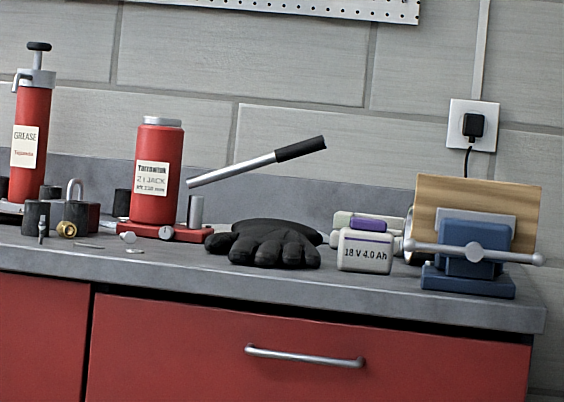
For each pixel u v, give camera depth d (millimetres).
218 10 2241
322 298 1590
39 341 1688
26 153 2170
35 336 1689
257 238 1782
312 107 2216
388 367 1591
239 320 1629
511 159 2146
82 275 1655
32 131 2166
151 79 2273
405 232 1929
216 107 2251
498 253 1511
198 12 2249
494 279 1613
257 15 2227
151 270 1635
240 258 1676
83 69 2300
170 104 2269
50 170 2301
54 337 1683
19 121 2174
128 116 2286
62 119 2312
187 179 1955
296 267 1723
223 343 1635
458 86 2158
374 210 2180
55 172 2299
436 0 2159
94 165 2283
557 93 2123
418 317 1565
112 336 1666
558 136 2127
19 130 2171
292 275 1628
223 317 1633
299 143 1913
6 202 2182
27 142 2169
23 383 1696
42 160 2186
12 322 1695
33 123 2168
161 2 2237
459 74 2157
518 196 1594
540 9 2122
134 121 2284
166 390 1654
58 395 1686
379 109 2190
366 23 2187
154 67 2271
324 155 2214
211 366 1640
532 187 1589
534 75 2130
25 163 2172
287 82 2221
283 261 1686
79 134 2307
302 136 2221
